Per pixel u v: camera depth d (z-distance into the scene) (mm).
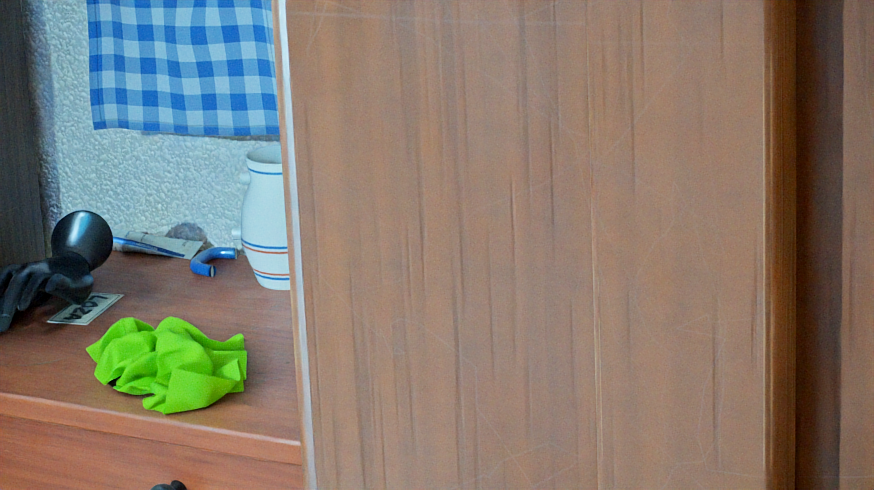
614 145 340
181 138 2345
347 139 373
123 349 2016
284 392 1985
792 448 351
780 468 347
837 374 347
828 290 344
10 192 2377
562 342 366
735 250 336
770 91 327
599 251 346
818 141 337
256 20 2185
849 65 332
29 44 2395
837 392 348
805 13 333
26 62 2378
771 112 328
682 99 333
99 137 2390
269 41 2182
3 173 2363
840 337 345
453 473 383
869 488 350
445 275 372
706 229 337
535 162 359
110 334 2037
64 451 2020
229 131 2232
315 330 387
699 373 345
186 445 1937
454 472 383
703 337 343
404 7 361
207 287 2244
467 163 364
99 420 1971
